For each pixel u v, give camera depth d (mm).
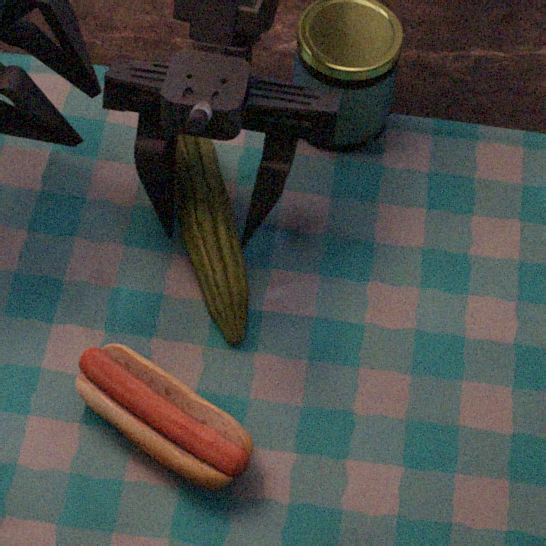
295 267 962
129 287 945
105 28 1074
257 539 850
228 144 1017
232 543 848
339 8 975
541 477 884
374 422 899
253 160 1011
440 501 871
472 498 874
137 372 881
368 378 917
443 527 862
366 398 909
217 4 844
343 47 955
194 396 869
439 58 1077
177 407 859
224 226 932
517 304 956
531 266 974
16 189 984
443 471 883
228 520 856
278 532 854
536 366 929
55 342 918
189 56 815
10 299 934
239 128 806
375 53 954
